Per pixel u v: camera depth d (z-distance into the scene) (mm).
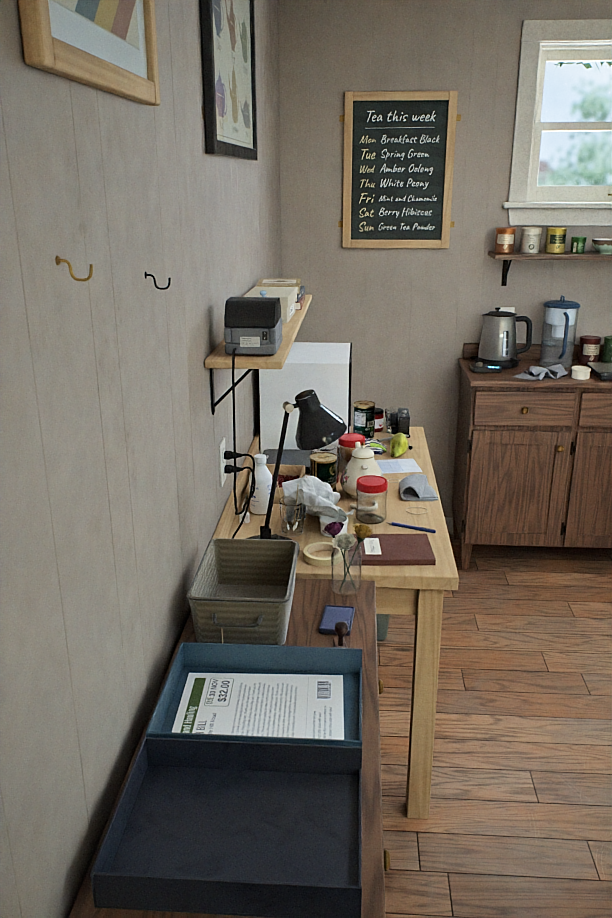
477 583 3407
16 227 809
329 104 3266
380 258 3462
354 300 3531
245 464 2426
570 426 3221
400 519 2182
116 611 1177
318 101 3265
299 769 1190
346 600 1686
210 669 1443
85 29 960
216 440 1981
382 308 3535
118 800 1146
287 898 951
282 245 3470
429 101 3226
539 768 2341
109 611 1143
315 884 944
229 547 1722
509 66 3175
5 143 781
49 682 922
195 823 1099
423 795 2129
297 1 3146
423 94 3209
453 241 3418
